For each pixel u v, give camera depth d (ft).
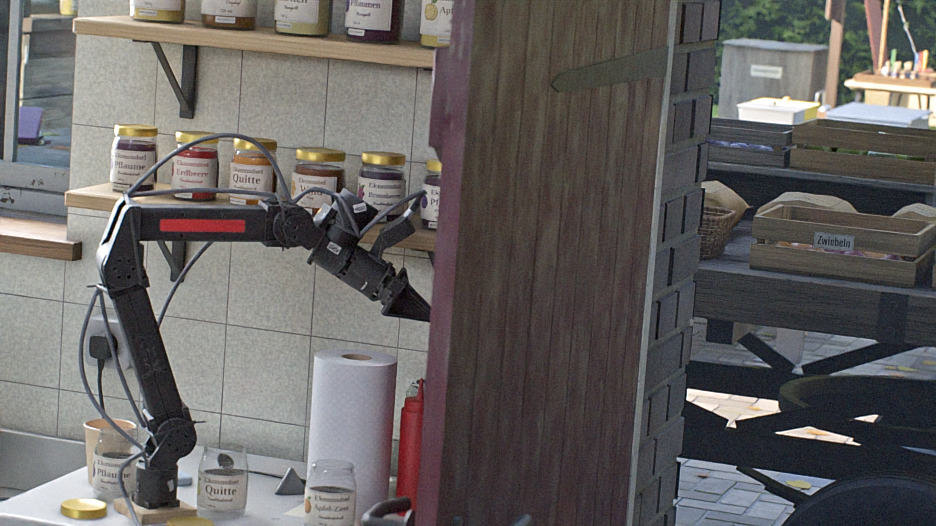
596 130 10.336
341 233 11.235
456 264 8.495
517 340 9.445
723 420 18.001
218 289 12.726
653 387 12.445
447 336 8.526
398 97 12.262
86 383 11.217
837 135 19.146
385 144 12.316
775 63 60.935
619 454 11.583
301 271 12.557
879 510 16.606
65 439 13.076
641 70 11.023
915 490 16.541
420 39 12.184
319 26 11.852
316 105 12.415
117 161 12.204
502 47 8.748
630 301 11.421
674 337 12.712
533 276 9.573
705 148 12.843
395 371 11.535
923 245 16.662
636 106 11.054
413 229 11.273
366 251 11.327
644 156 11.350
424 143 12.246
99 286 11.097
